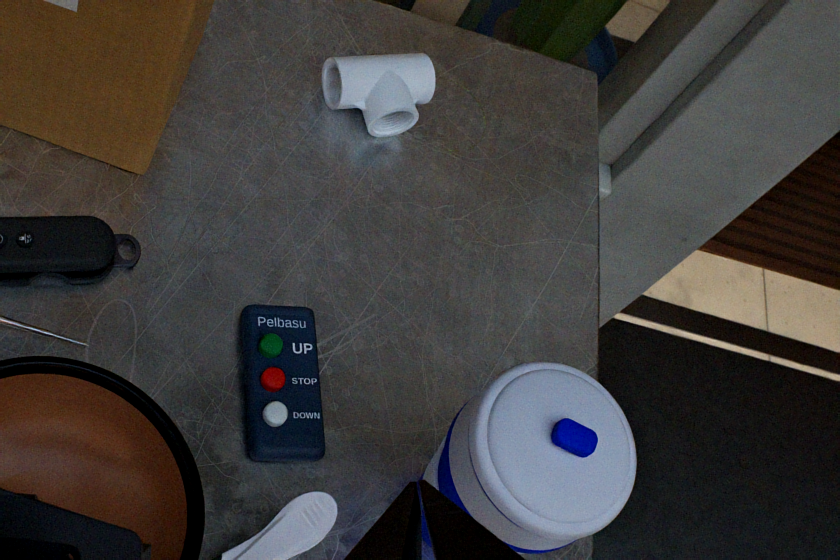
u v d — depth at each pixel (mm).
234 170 654
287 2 719
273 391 587
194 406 588
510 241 691
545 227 703
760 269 1806
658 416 1617
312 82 697
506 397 496
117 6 508
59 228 585
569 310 682
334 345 626
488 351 653
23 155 619
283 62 698
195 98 667
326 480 592
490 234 688
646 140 1169
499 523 493
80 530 290
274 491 581
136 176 634
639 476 1565
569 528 482
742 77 1037
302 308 615
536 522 479
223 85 677
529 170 719
